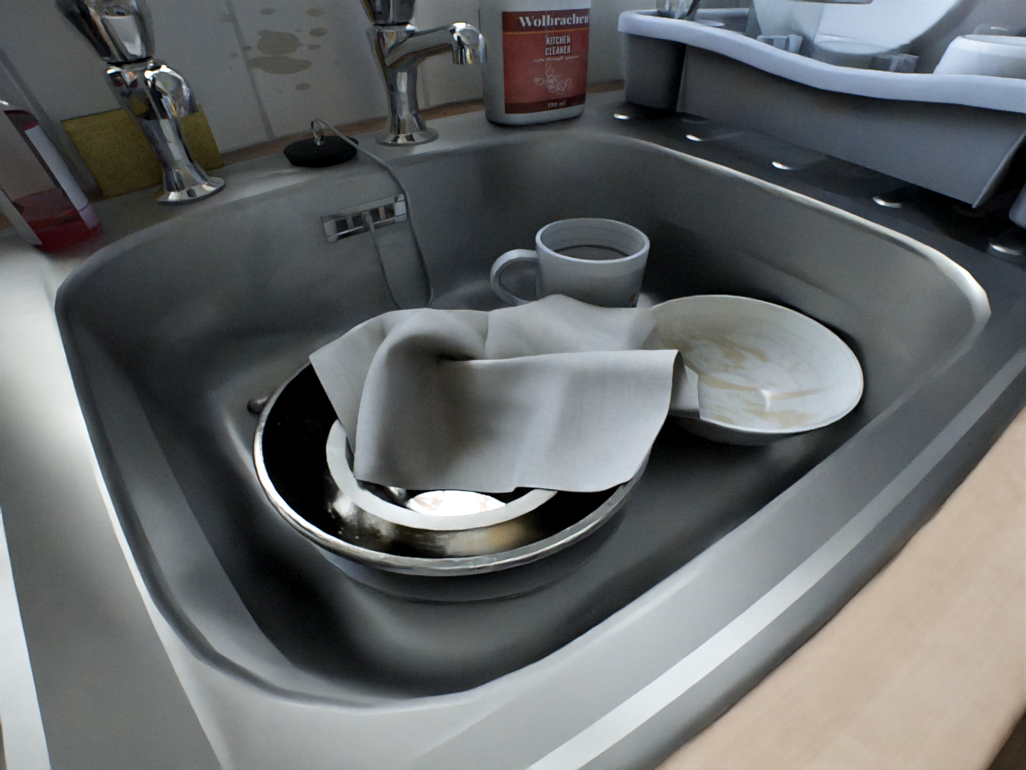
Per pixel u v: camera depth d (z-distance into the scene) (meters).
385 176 0.397
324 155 0.378
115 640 0.135
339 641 0.267
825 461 0.185
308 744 0.118
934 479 0.171
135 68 0.277
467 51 0.305
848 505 0.168
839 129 0.373
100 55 0.270
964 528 0.161
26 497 0.171
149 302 0.343
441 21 0.448
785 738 0.119
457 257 0.487
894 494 0.169
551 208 0.497
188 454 0.321
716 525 0.324
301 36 0.396
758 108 0.412
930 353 0.295
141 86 0.239
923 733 0.117
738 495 0.343
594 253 0.466
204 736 0.118
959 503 0.168
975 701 0.122
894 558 0.155
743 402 0.394
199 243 0.350
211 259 0.362
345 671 0.242
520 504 0.278
